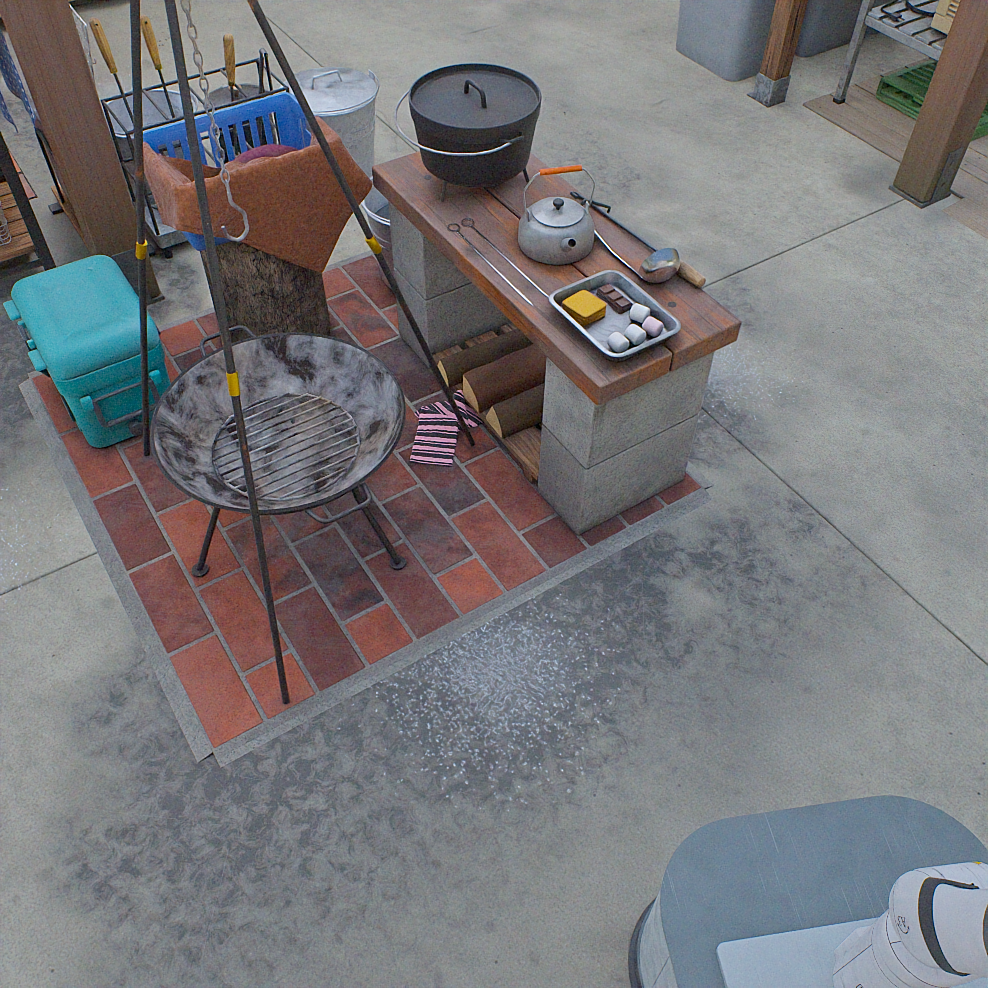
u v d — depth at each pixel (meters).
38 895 1.528
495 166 1.884
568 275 1.817
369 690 1.770
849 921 1.228
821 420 2.237
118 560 1.945
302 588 1.904
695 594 1.916
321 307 2.304
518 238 1.865
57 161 2.206
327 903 1.525
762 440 2.194
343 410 1.884
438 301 2.186
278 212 2.004
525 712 1.744
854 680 1.793
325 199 2.053
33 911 1.513
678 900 1.243
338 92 2.668
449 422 2.174
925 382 2.325
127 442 2.155
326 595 1.893
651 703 1.758
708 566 1.961
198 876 1.550
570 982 1.453
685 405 1.883
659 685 1.783
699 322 1.731
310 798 1.636
